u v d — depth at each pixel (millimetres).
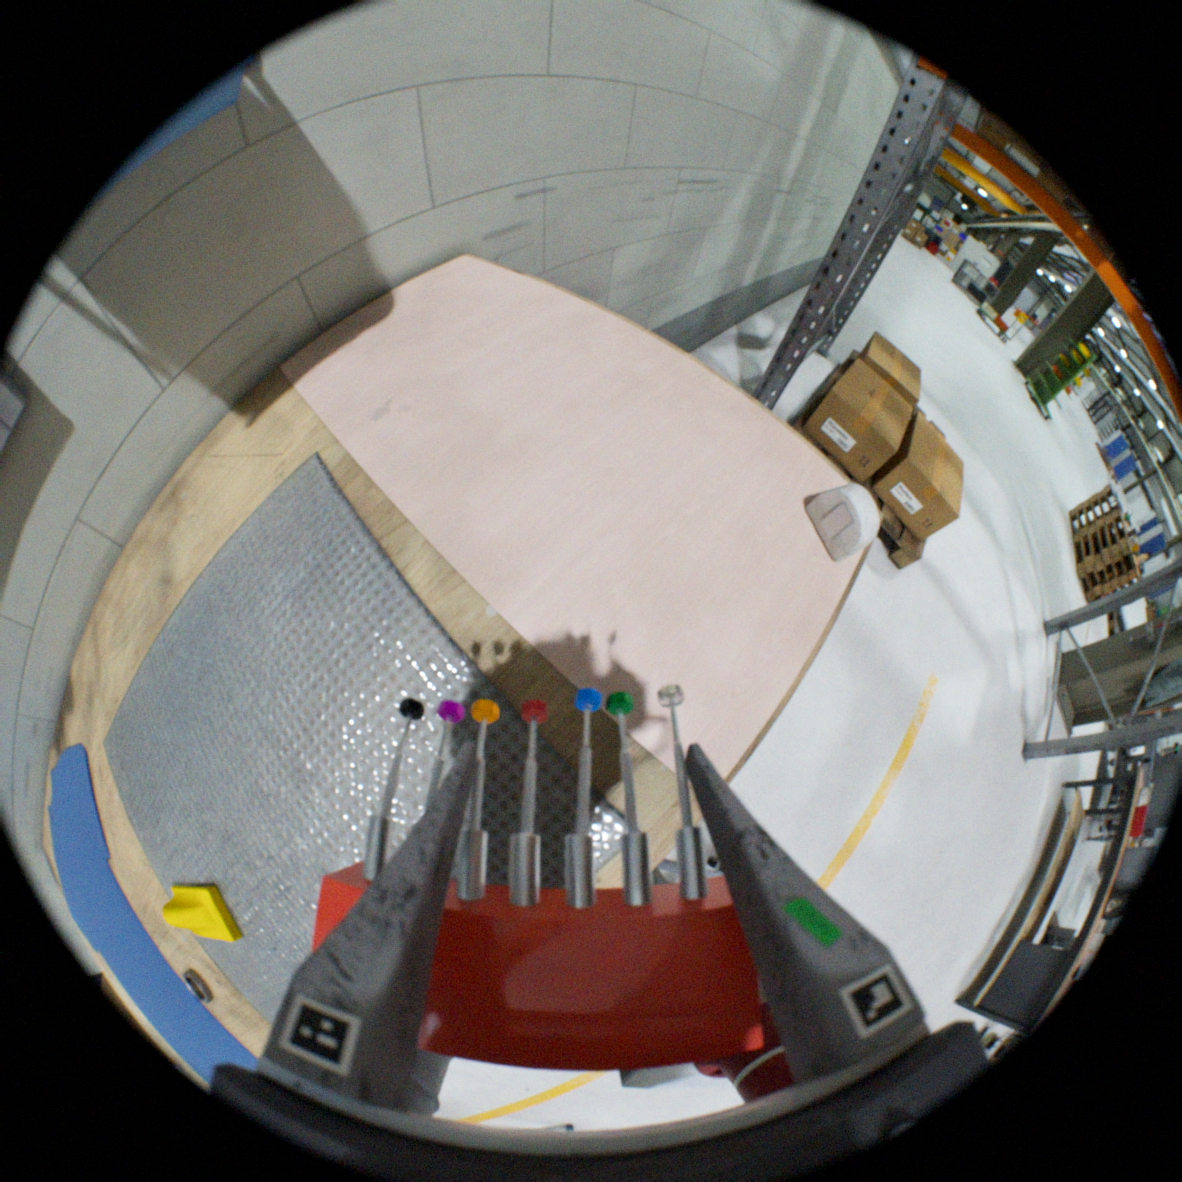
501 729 289
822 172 856
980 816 1002
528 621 314
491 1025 52
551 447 366
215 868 203
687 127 441
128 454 245
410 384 388
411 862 68
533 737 137
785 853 72
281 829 238
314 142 147
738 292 1468
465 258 498
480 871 96
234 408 382
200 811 223
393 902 55
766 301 1829
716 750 290
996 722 1162
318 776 261
